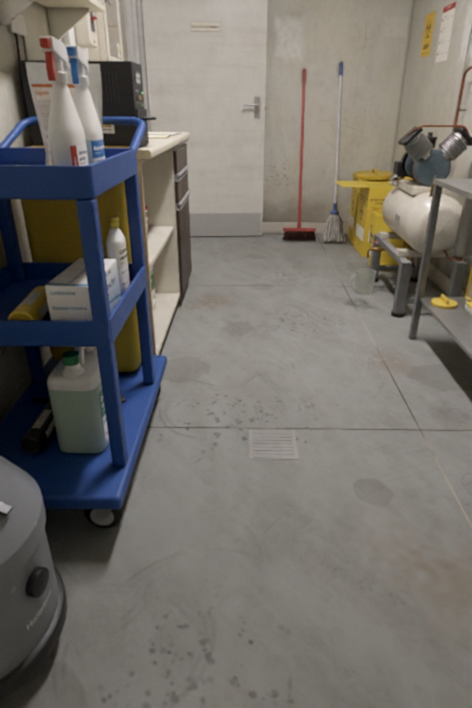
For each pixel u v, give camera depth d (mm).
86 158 1066
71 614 1100
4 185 989
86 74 1216
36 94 1207
